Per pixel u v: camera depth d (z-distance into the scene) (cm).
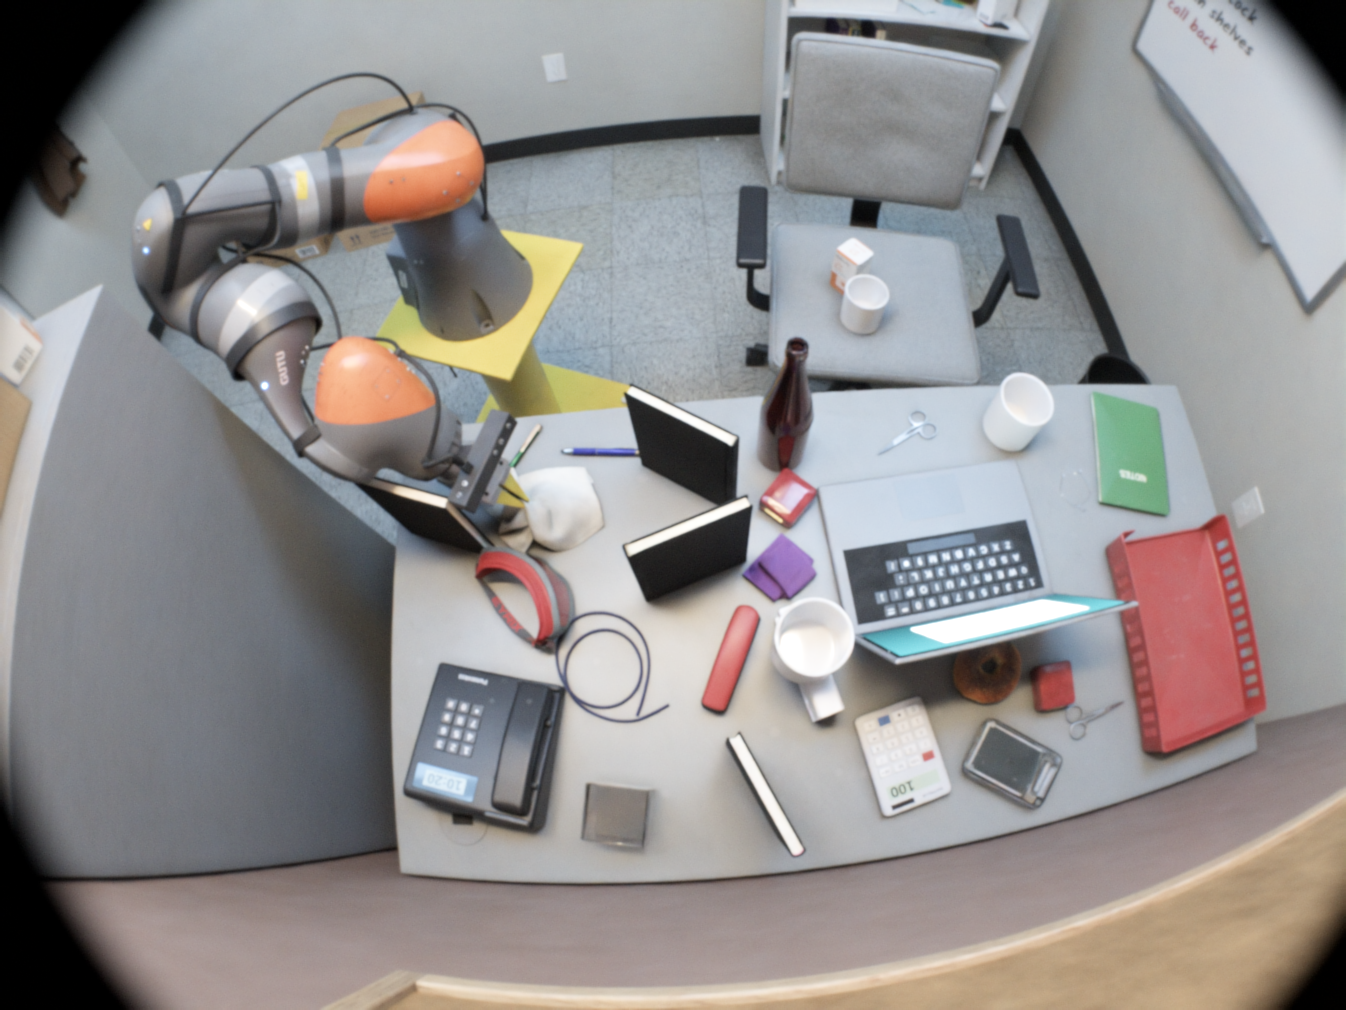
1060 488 101.4
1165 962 23.2
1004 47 170.7
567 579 98.2
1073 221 201.4
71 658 44.0
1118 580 94.0
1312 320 100.2
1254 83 92.6
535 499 97.0
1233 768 79.9
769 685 92.4
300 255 214.9
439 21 164.7
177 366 65.5
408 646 94.9
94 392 49.8
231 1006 24.4
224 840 63.7
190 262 64.0
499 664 94.0
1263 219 107.4
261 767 76.6
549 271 126.6
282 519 91.9
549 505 97.7
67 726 41.3
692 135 229.3
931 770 85.8
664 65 197.4
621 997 33.1
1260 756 80.2
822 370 141.3
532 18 171.6
